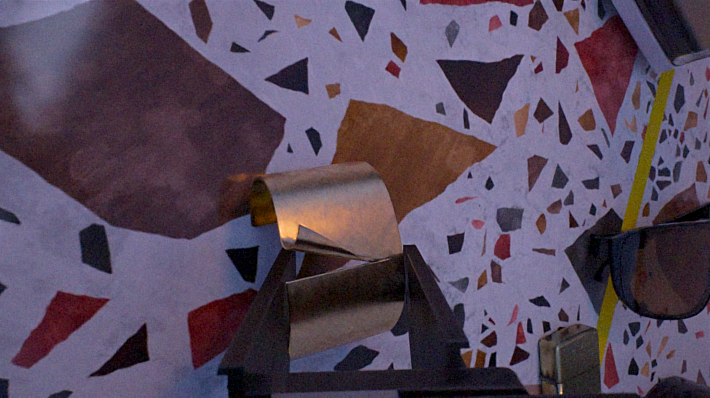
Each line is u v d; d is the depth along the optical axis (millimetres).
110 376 149
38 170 138
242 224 169
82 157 143
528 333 249
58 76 140
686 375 335
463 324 225
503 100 234
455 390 84
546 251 254
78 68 142
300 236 127
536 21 244
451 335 92
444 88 215
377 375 88
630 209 293
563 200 260
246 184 169
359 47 191
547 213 254
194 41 159
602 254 261
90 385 146
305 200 141
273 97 173
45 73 138
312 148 182
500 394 84
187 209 159
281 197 138
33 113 137
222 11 163
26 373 138
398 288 152
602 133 276
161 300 156
